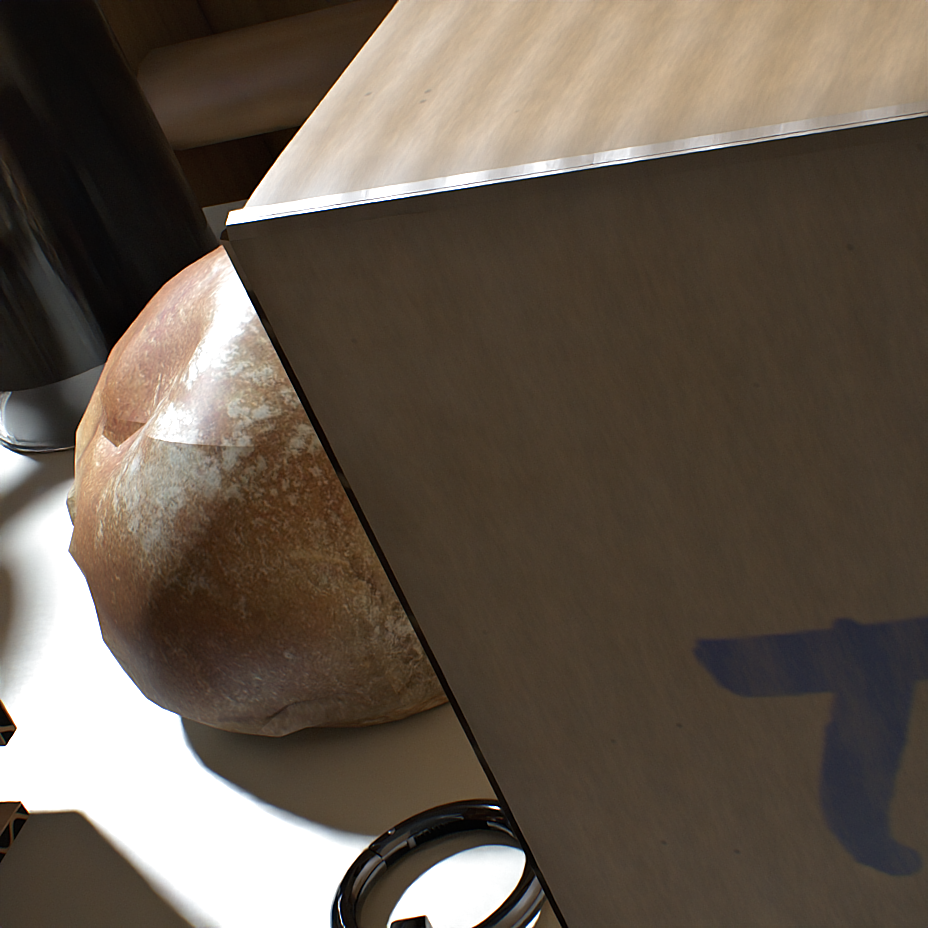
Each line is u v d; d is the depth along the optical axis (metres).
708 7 0.212
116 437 0.386
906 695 0.218
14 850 0.382
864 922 0.239
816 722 0.225
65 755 0.399
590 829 0.247
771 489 0.209
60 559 0.454
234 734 0.385
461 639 0.237
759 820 0.236
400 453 0.224
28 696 0.418
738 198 0.192
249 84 0.607
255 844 0.359
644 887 0.249
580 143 0.200
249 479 0.353
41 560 0.457
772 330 0.199
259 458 0.353
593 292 0.203
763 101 0.193
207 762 0.381
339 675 0.358
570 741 0.240
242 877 0.354
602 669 0.232
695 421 0.208
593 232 0.200
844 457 0.204
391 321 0.214
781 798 0.233
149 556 0.360
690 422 0.208
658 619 0.224
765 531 0.213
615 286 0.202
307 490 0.351
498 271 0.206
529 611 0.230
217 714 0.370
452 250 0.207
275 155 0.683
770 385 0.202
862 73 0.190
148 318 0.391
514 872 0.331
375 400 0.221
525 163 0.201
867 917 0.239
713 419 0.207
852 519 0.208
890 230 0.188
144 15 0.631
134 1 0.627
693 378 0.205
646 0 0.219
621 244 0.199
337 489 0.351
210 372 0.362
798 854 0.237
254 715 0.368
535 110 0.208
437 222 0.206
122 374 0.388
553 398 0.212
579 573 0.225
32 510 0.475
